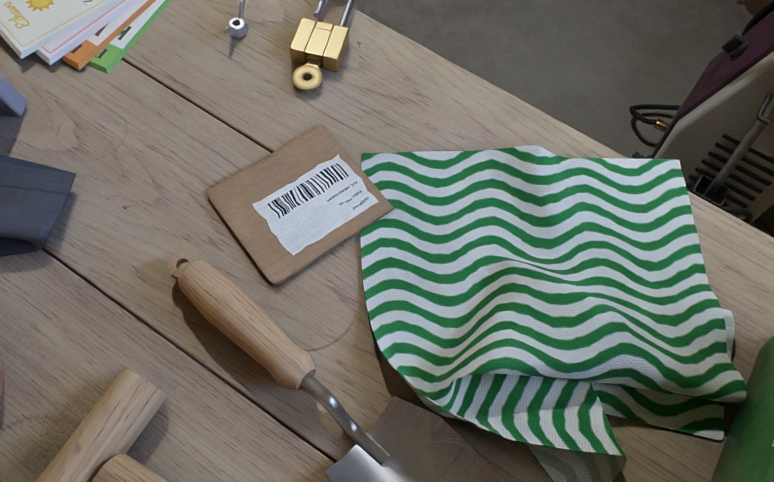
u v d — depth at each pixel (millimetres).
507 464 434
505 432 421
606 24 1769
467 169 526
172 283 479
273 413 444
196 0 593
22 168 494
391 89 559
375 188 513
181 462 428
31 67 556
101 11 572
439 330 470
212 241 494
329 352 462
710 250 505
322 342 465
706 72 1347
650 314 465
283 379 422
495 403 442
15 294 472
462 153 532
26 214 475
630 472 435
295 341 464
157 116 540
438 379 446
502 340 438
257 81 558
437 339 467
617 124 1633
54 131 530
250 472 427
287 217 500
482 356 430
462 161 529
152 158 523
